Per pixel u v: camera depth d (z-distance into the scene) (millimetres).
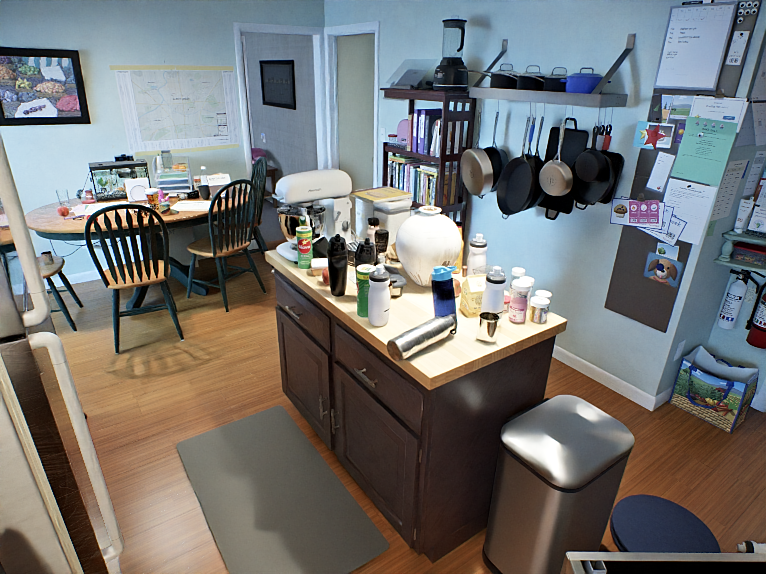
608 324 2792
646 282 2535
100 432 2454
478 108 3241
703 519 2016
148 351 3164
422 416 1500
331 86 4772
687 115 2192
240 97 4369
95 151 3886
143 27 3773
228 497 2075
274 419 2545
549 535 1511
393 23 3760
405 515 1715
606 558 1196
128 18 3696
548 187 2660
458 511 1794
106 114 3839
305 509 2026
